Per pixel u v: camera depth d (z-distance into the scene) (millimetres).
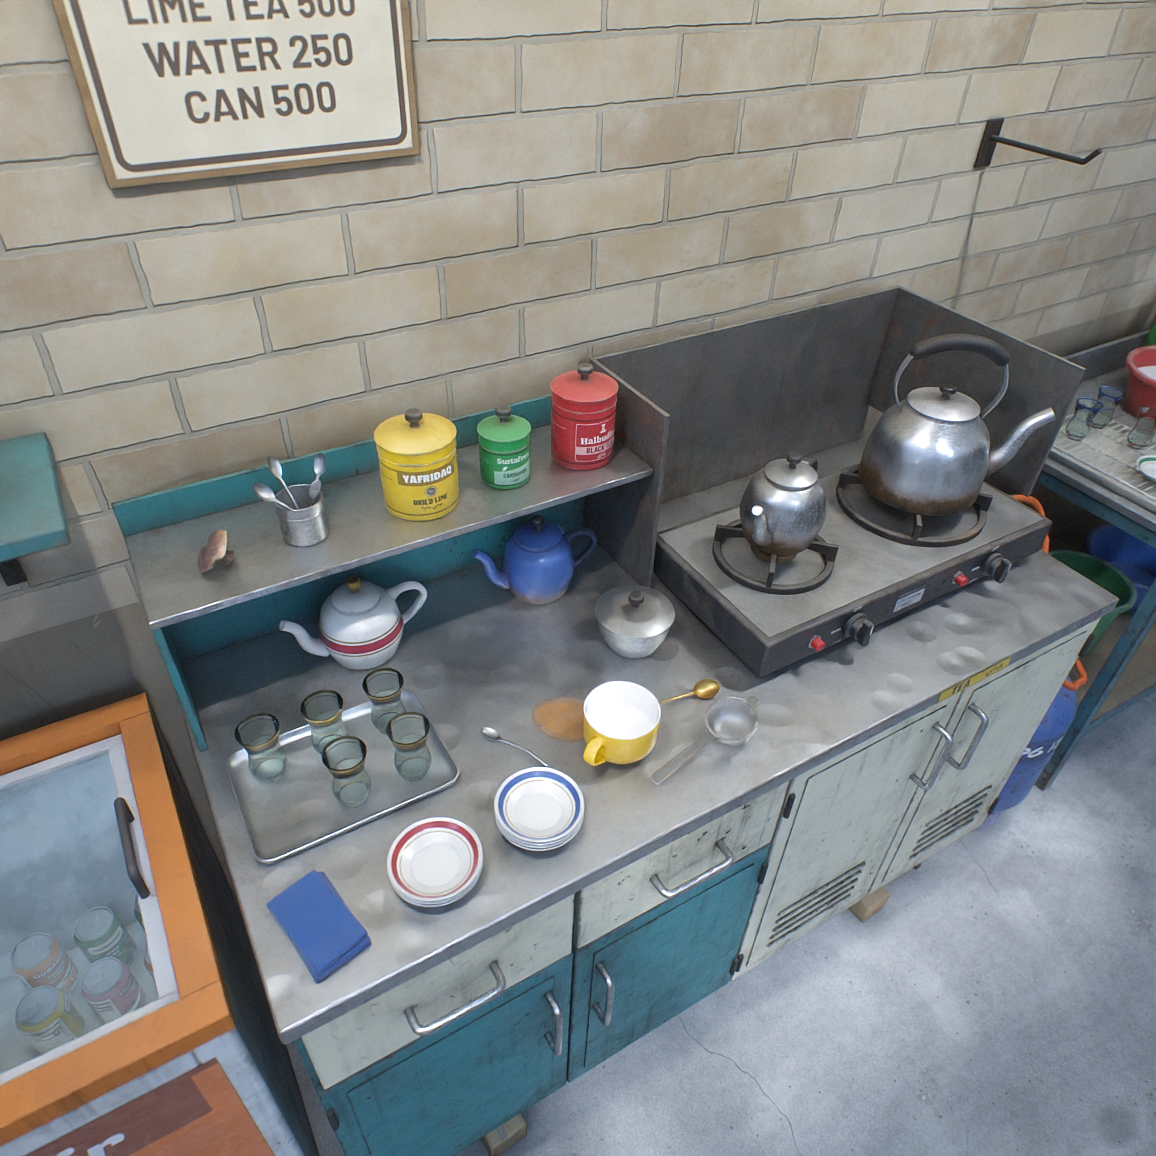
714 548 1341
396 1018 986
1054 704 1798
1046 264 1881
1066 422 1996
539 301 1278
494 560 1462
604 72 1128
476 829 1050
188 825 1202
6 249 908
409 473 1096
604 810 1076
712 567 1322
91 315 985
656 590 1308
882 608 1304
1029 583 1448
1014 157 1629
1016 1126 1577
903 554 1359
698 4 1141
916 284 1696
